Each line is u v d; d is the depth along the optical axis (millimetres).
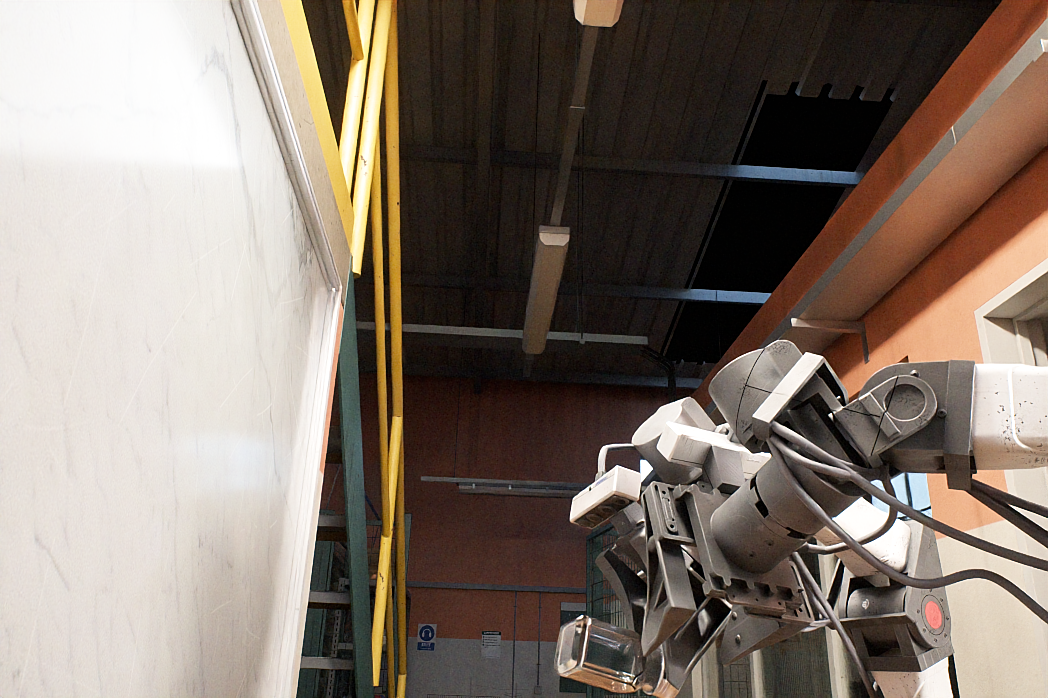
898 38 5954
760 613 593
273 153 1028
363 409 9821
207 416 830
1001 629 1973
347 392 2033
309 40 1454
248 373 971
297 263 1195
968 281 2183
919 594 828
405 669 4151
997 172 1957
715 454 650
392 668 3528
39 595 521
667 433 659
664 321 8970
